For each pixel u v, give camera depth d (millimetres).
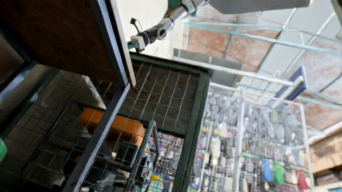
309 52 5390
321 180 6721
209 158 2963
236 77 4164
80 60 666
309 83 6132
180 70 888
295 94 3704
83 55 635
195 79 963
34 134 913
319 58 5375
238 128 3133
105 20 446
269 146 3192
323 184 6765
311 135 7941
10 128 717
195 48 5898
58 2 472
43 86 828
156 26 805
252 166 2811
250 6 518
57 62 725
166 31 809
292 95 3813
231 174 2758
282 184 2667
